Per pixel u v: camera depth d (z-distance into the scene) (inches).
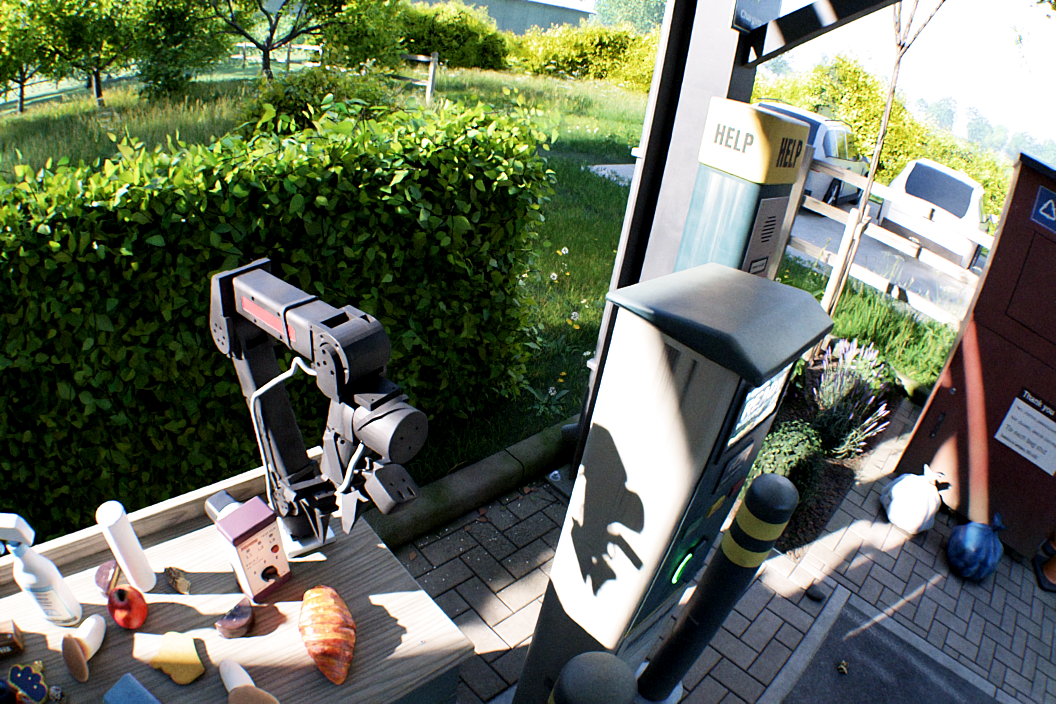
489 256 84.96
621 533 32.80
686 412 27.34
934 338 155.57
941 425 89.52
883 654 63.09
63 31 253.03
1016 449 77.25
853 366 120.85
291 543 32.49
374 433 22.40
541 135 83.57
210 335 58.98
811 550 82.38
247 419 71.54
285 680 24.62
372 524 71.92
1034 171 65.13
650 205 70.37
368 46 411.75
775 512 41.12
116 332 52.37
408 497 23.37
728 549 45.11
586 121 431.92
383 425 22.28
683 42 60.02
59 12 233.24
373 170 68.26
